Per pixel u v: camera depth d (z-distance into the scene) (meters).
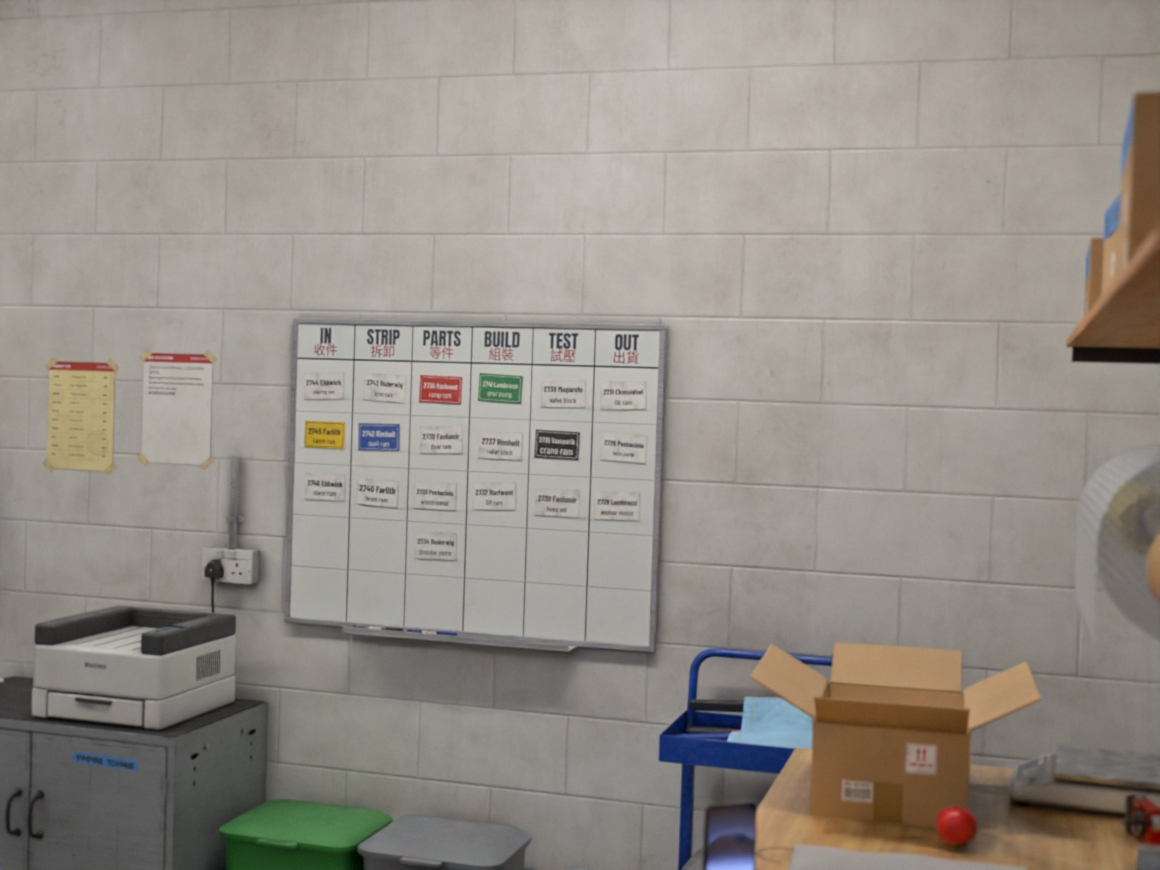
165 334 3.971
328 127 3.827
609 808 3.636
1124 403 3.286
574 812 3.662
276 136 3.870
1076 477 3.317
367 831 3.584
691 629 3.572
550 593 3.653
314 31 3.835
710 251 3.547
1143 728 3.284
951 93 3.384
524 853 3.597
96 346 4.032
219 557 3.873
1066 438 3.322
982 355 3.372
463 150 3.723
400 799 3.794
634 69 3.595
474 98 3.713
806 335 3.484
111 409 4.020
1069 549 3.323
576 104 3.637
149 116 3.976
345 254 3.818
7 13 4.099
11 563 4.118
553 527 3.649
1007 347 3.356
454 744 3.750
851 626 3.463
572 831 3.664
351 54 3.806
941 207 3.393
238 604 3.919
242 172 3.899
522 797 3.700
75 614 4.062
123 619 3.862
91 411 4.037
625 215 3.605
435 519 3.737
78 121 4.039
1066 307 3.319
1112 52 3.284
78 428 4.050
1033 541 3.345
